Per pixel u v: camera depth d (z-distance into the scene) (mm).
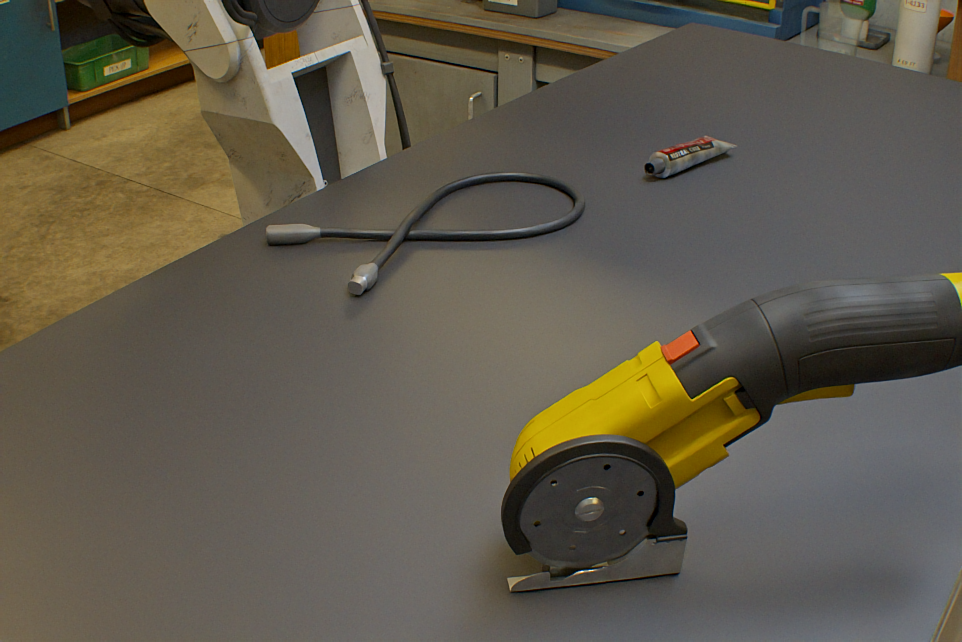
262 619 414
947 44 2067
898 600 417
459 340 612
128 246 2545
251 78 822
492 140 914
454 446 521
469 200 794
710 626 410
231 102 848
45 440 520
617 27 2033
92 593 422
